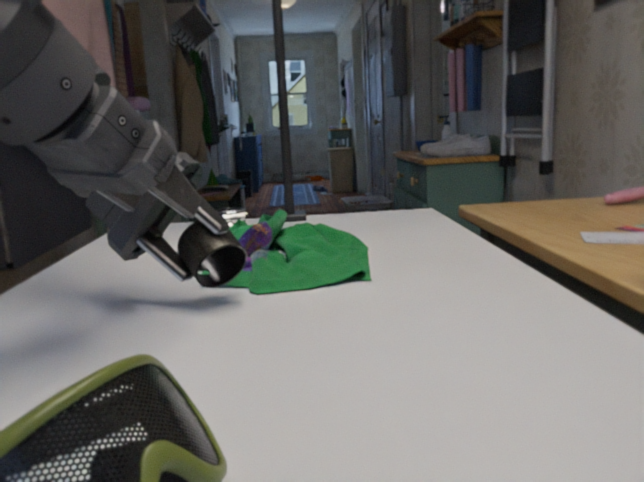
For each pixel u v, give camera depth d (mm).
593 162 1750
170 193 485
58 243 1713
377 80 5816
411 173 2732
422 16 4009
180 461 251
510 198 2436
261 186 9656
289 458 317
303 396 388
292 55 9947
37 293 682
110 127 429
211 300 617
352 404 373
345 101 9128
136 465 237
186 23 4883
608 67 1637
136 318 570
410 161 2738
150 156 441
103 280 726
